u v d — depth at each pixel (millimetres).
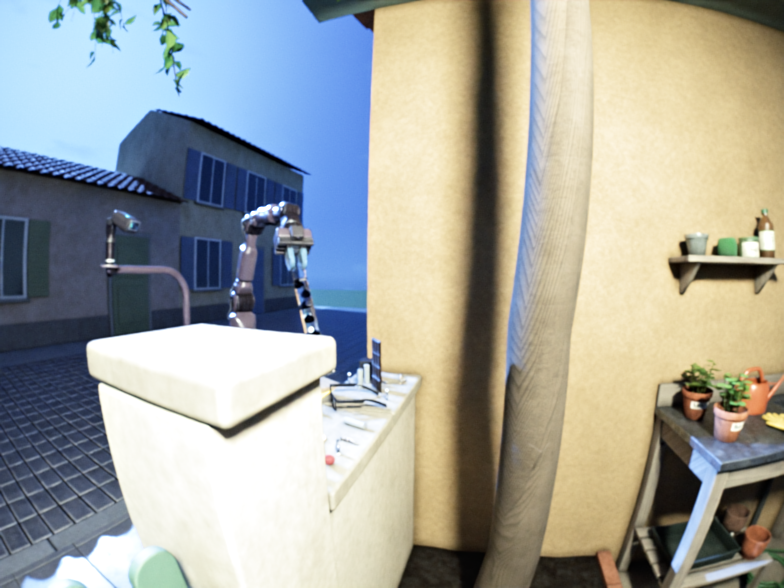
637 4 969
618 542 1021
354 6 1251
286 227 830
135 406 303
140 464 308
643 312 1027
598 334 1073
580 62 478
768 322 868
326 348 456
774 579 506
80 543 847
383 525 849
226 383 270
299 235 806
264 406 319
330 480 545
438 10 1203
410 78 1240
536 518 665
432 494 1235
